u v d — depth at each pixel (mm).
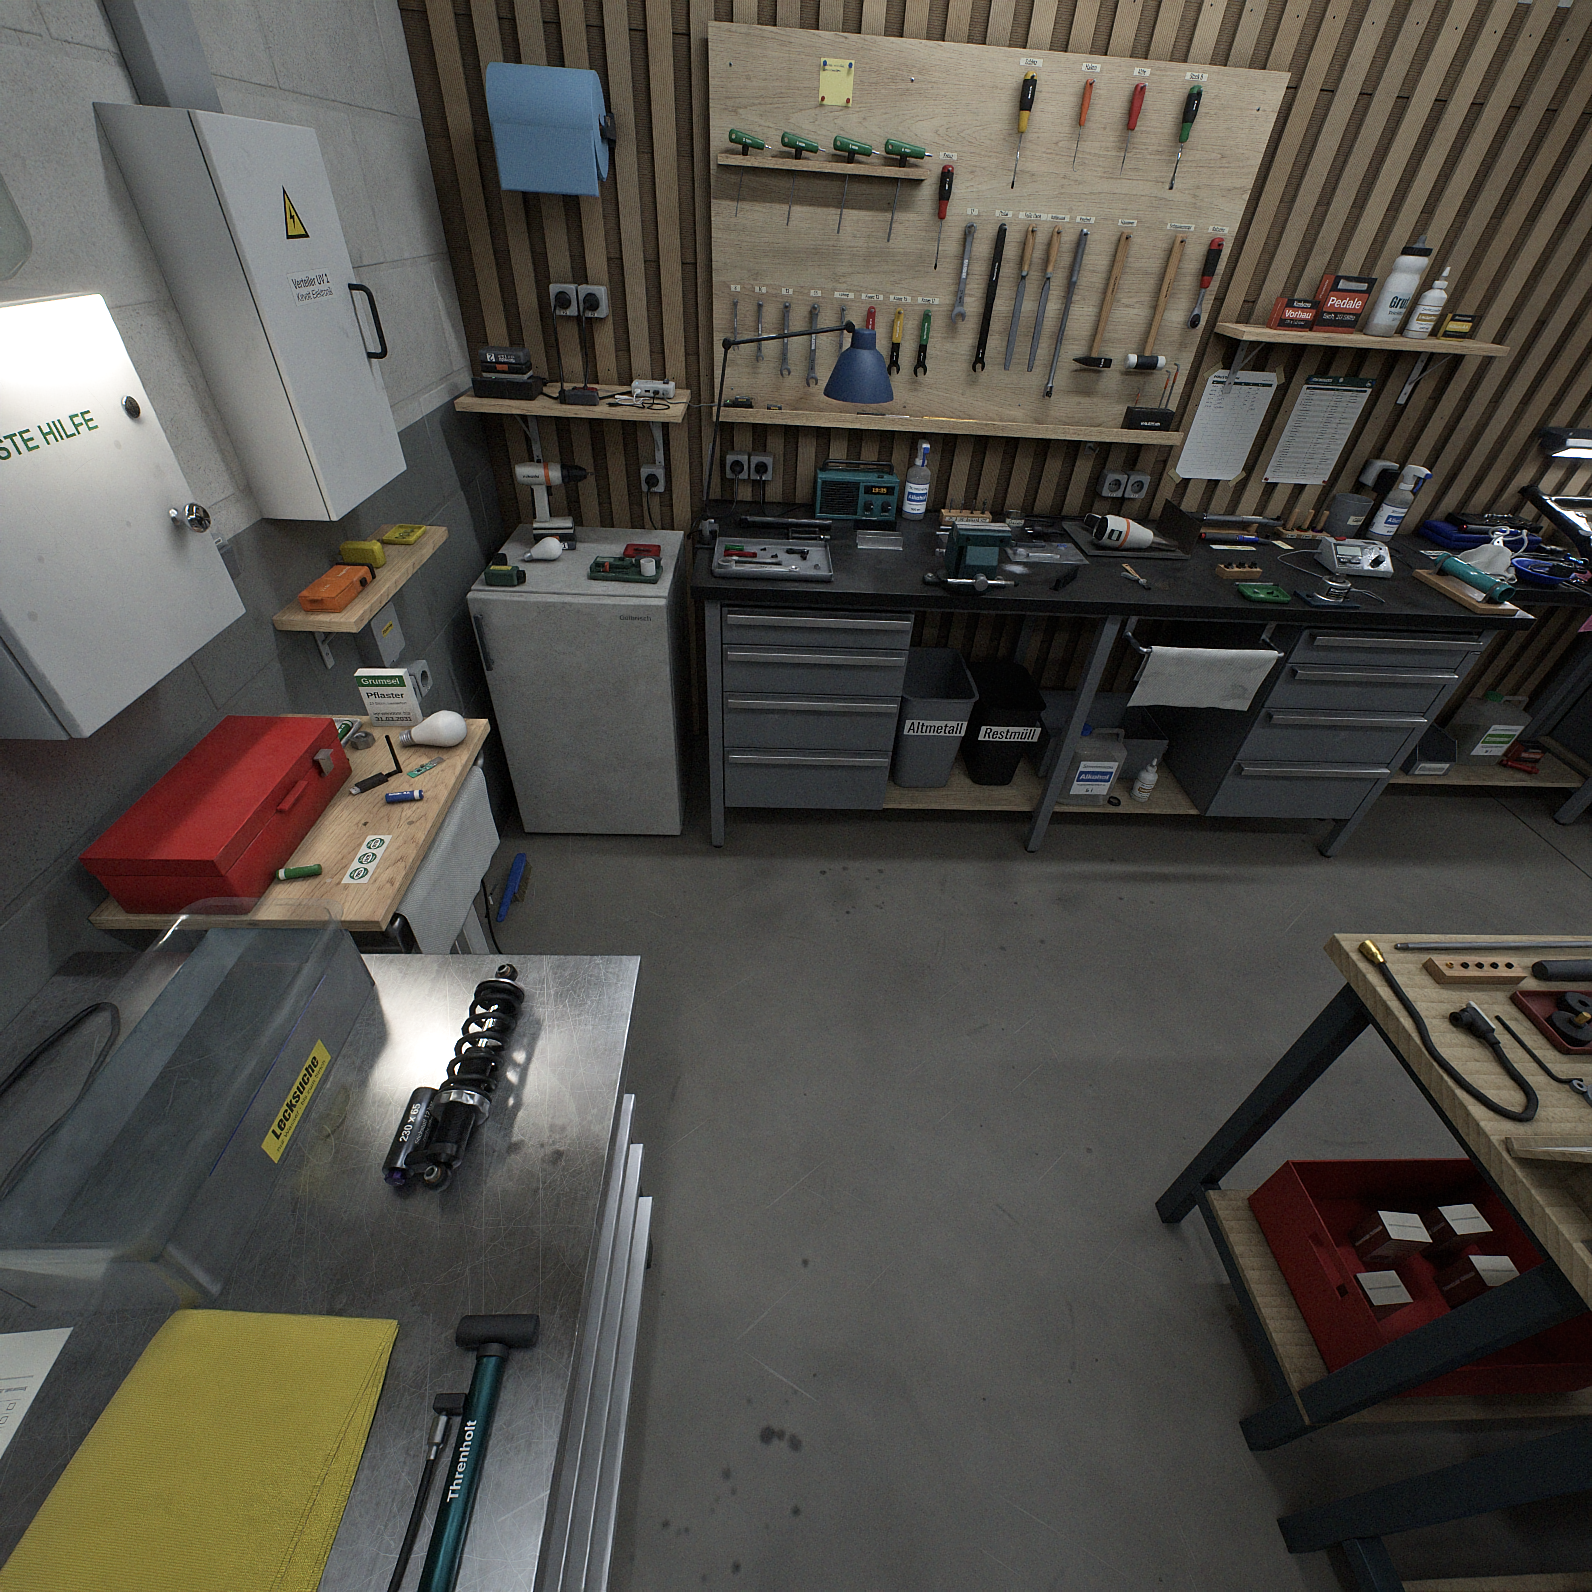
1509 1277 1210
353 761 1160
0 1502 520
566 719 2065
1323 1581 1155
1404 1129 1753
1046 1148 1667
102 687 767
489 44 1626
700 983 1962
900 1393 1308
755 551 1904
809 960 2042
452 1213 681
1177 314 1969
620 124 1717
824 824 2493
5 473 664
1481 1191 1337
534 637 1901
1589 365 2119
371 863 992
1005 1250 1498
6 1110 731
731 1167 1595
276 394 1083
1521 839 2647
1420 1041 937
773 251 1850
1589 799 2642
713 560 1825
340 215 1396
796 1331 1370
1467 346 1934
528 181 1621
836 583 1813
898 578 1859
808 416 2010
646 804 2274
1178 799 2437
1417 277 1875
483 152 1751
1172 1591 1137
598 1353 762
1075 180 1783
